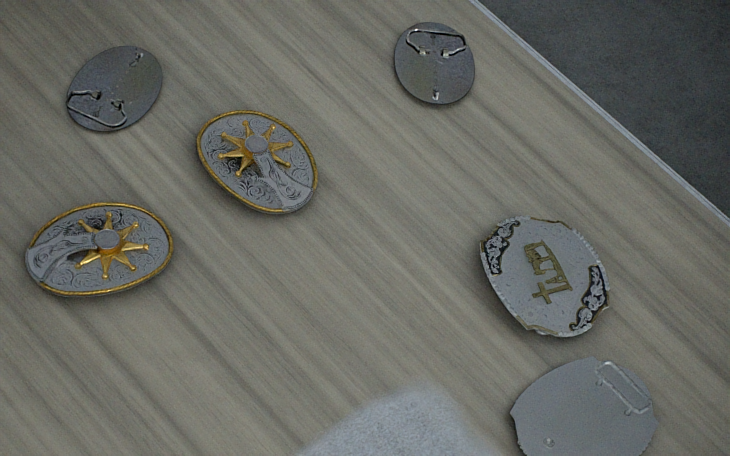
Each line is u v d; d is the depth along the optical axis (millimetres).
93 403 1050
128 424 1044
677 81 2556
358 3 1292
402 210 1173
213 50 1244
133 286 1095
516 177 1204
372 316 1115
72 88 1202
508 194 1193
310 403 1068
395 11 1291
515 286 1126
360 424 1063
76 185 1153
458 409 1079
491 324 1122
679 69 2572
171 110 1204
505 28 1297
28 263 1095
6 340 1070
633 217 1194
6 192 1142
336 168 1189
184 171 1171
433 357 1101
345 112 1222
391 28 1280
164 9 1264
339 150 1200
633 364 1116
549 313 1118
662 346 1128
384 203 1175
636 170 1221
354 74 1246
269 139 1180
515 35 1294
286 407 1064
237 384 1071
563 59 2556
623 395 1082
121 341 1080
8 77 1205
